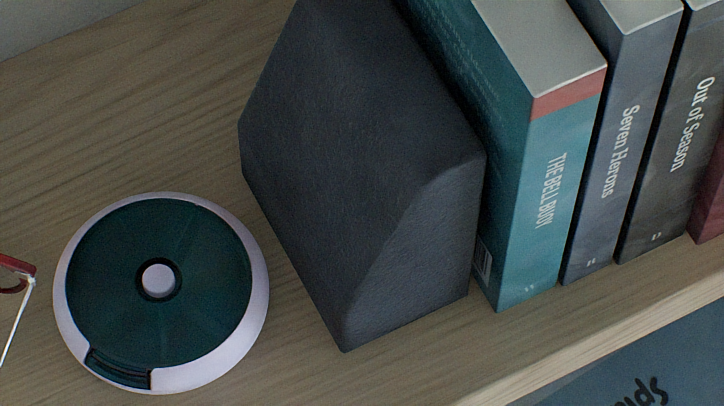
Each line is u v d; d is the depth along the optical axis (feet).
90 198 2.617
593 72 2.038
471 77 2.195
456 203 2.262
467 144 2.191
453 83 2.271
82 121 2.675
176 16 2.760
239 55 2.728
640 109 2.171
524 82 2.031
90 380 2.490
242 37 2.743
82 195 2.619
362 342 2.497
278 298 2.548
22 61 2.722
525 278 2.473
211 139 2.663
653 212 2.459
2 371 2.494
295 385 2.489
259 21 2.756
